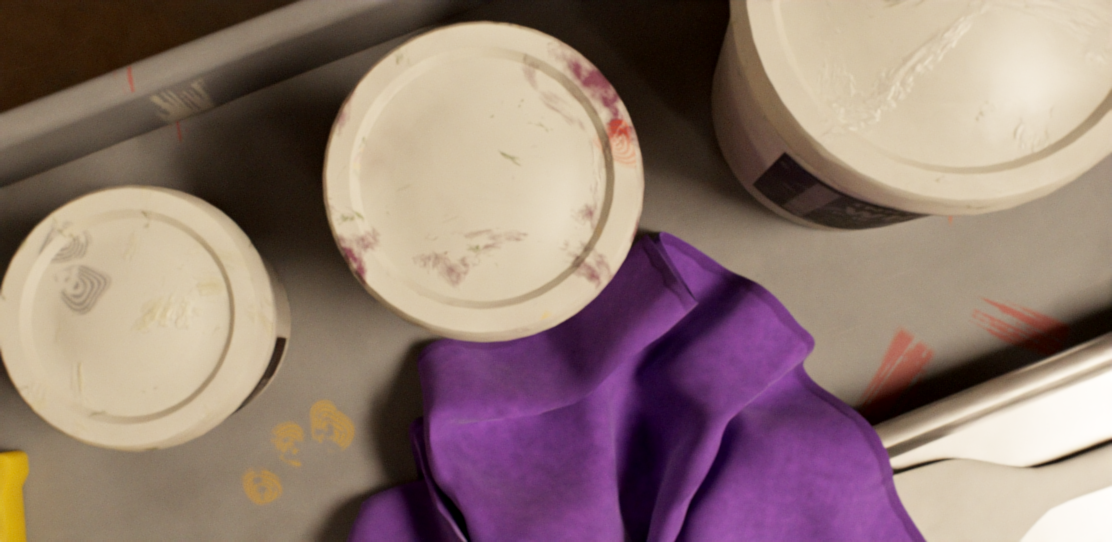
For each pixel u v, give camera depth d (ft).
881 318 1.418
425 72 1.123
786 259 1.423
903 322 1.418
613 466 1.346
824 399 1.366
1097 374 1.406
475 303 1.103
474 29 1.116
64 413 1.193
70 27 4.093
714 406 1.308
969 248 1.424
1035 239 1.425
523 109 1.117
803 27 1.002
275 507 1.401
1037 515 1.374
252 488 1.402
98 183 1.430
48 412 1.193
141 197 1.209
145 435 1.191
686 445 1.321
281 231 1.426
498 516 1.266
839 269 1.422
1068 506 1.396
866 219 1.227
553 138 1.114
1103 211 1.428
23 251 1.205
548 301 1.096
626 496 1.389
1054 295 1.420
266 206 1.428
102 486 1.403
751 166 1.300
